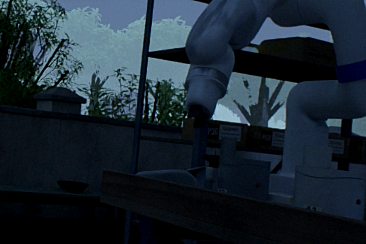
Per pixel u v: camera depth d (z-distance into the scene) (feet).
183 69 117.545
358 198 2.786
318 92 3.865
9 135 15.566
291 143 4.000
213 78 3.518
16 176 15.657
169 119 23.664
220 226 2.848
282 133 7.309
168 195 3.219
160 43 111.688
